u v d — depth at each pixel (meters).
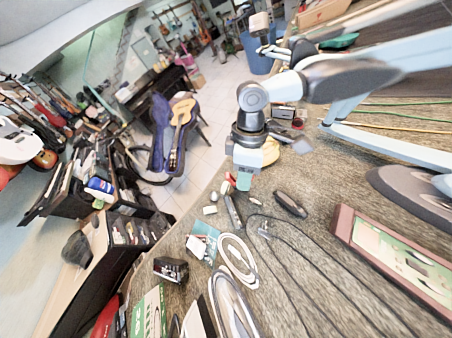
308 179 0.292
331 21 0.766
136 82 2.142
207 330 0.211
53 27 1.448
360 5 0.736
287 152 0.387
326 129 0.303
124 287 0.518
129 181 1.470
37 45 1.376
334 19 0.765
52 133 0.927
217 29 5.849
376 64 0.083
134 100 2.101
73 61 2.987
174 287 0.276
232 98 1.896
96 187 0.725
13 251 0.467
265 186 0.354
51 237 0.552
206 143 1.438
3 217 0.502
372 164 0.262
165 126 1.387
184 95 1.899
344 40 0.502
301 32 0.886
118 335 0.268
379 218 0.222
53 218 0.617
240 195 0.382
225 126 1.567
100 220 0.595
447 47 0.090
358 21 0.104
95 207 0.695
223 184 0.411
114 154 1.764
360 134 0.258
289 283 0.215
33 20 1.181
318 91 0.107
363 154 0.276
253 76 1.985
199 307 0.222
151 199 1.283
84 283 0.420
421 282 0.182
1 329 0.401
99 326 0.434
